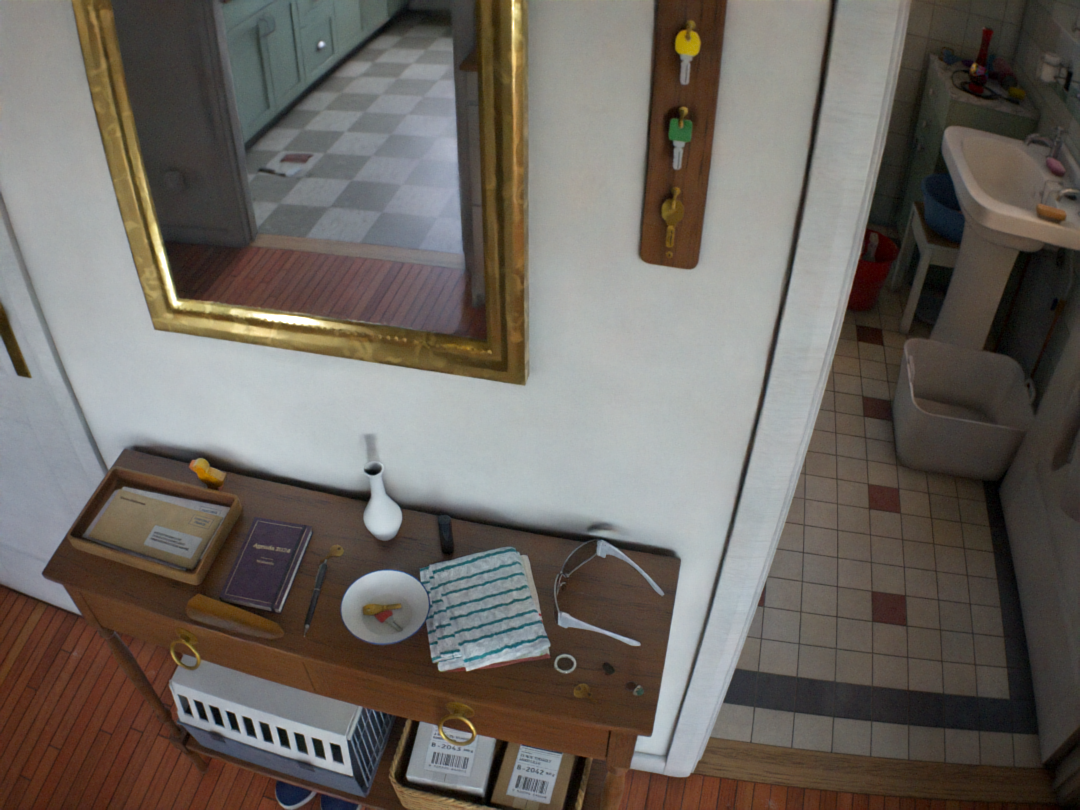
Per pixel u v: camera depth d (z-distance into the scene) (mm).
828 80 786
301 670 1239
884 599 2182
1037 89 2671
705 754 1876
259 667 1273
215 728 1566
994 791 1740
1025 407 2415
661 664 1171
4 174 1119
